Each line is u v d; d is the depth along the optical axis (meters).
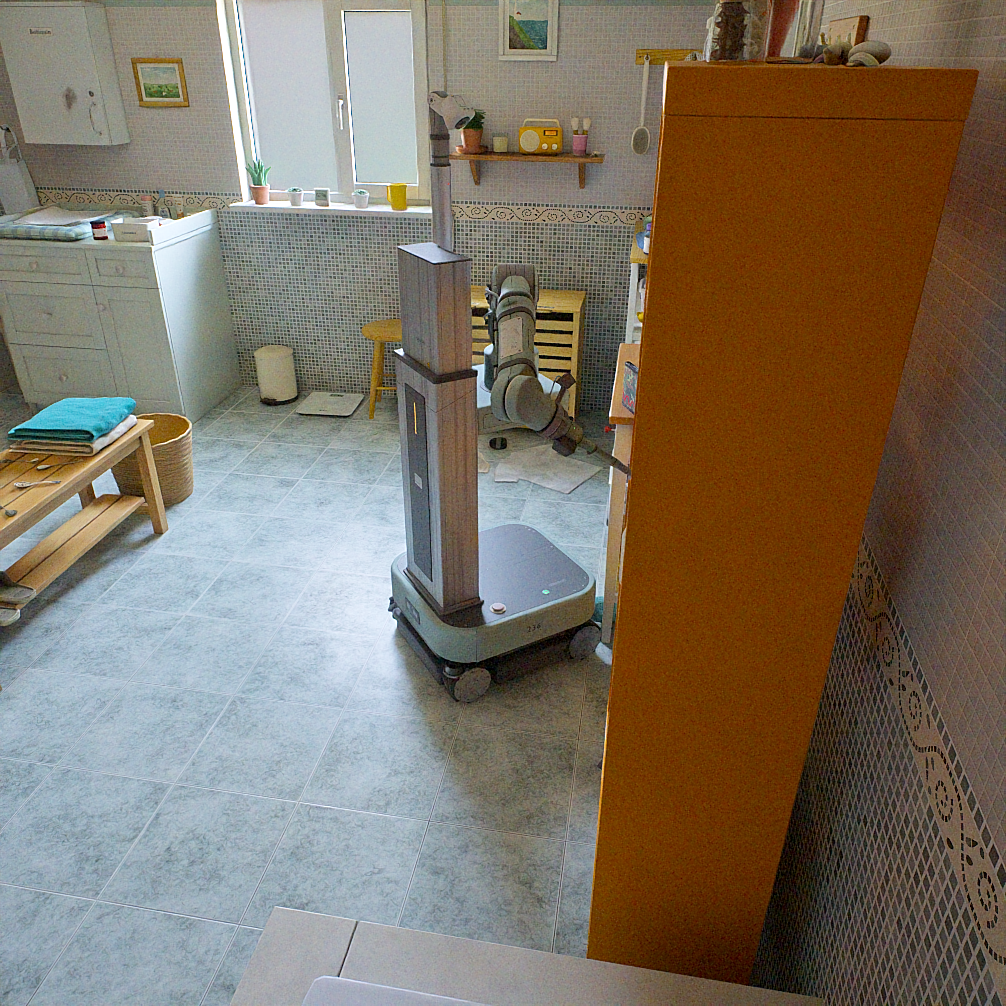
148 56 3.915
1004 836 0.730
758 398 0.926
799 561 1.014
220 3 3.792
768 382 0.915
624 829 1.288
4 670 2.514
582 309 3.946
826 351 0.888
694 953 1.401
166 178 4.180
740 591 1.048
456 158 3.715
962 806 0.819
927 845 0.896
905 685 1.005
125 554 3.098
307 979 1.256
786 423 0.934
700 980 1.259
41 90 3.899
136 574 2.980
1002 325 0.824
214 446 3.949
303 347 4.494
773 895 1.623
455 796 2.099
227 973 1.692
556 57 3.610
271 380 4.343
